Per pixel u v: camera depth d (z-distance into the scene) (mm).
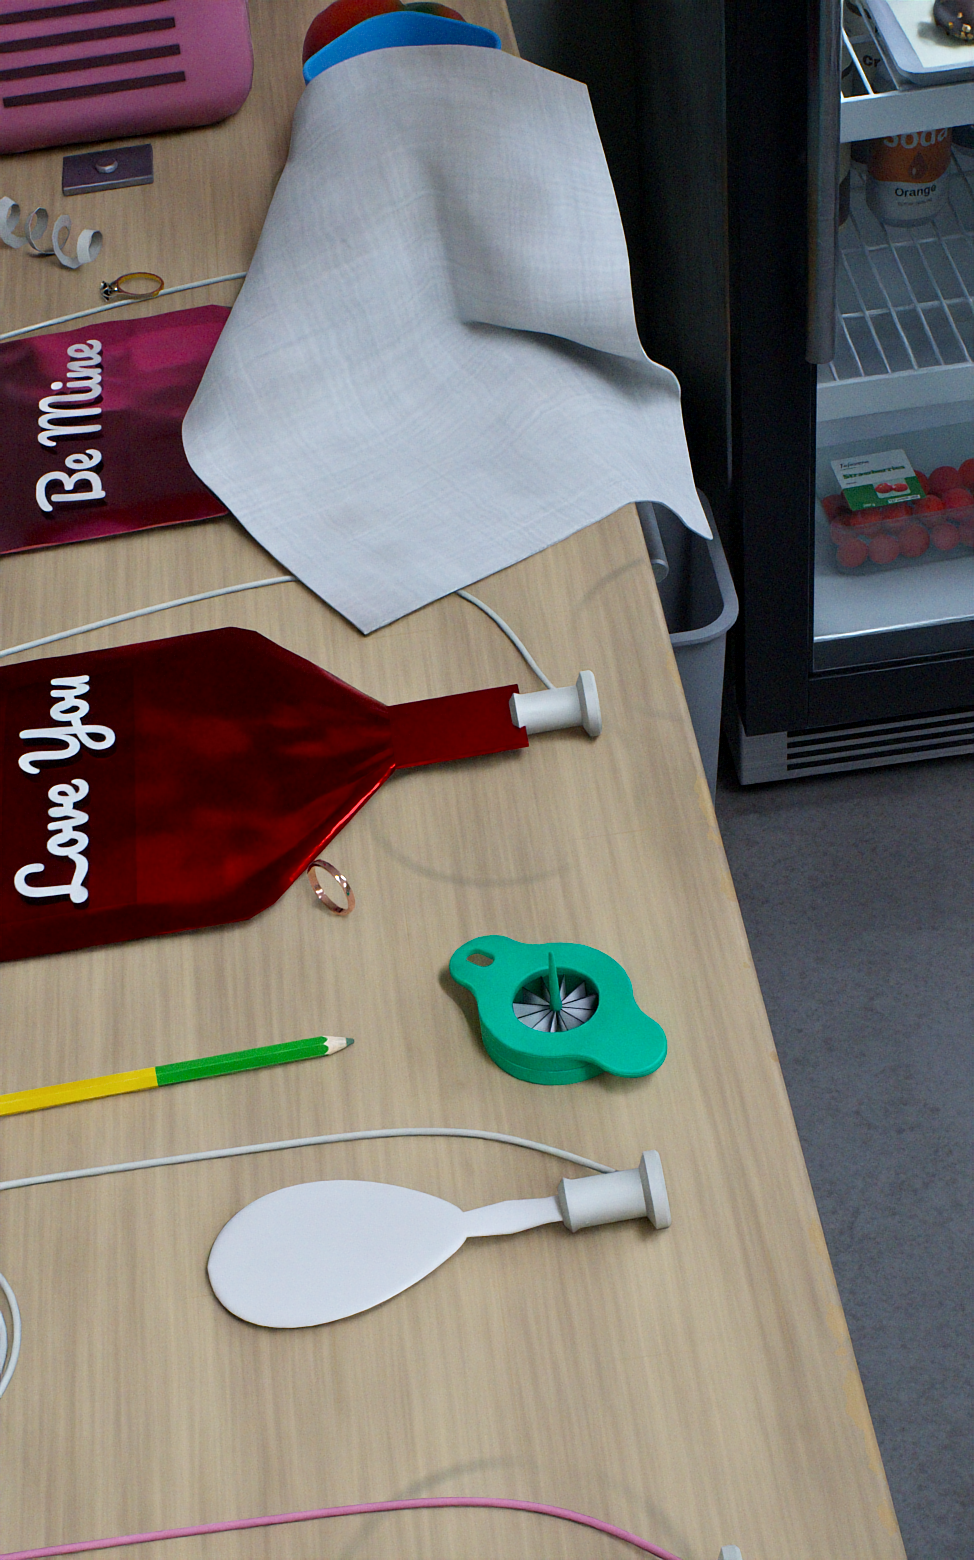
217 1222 667
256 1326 642
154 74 1059
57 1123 698
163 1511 606
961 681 1935
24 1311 653
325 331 892
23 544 884
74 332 979
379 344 901
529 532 861
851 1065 1862
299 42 1141
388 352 905
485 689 791
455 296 913
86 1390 634
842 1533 581
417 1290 644
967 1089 1833
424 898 744
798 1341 620
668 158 1937
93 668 829
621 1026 682
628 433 907
